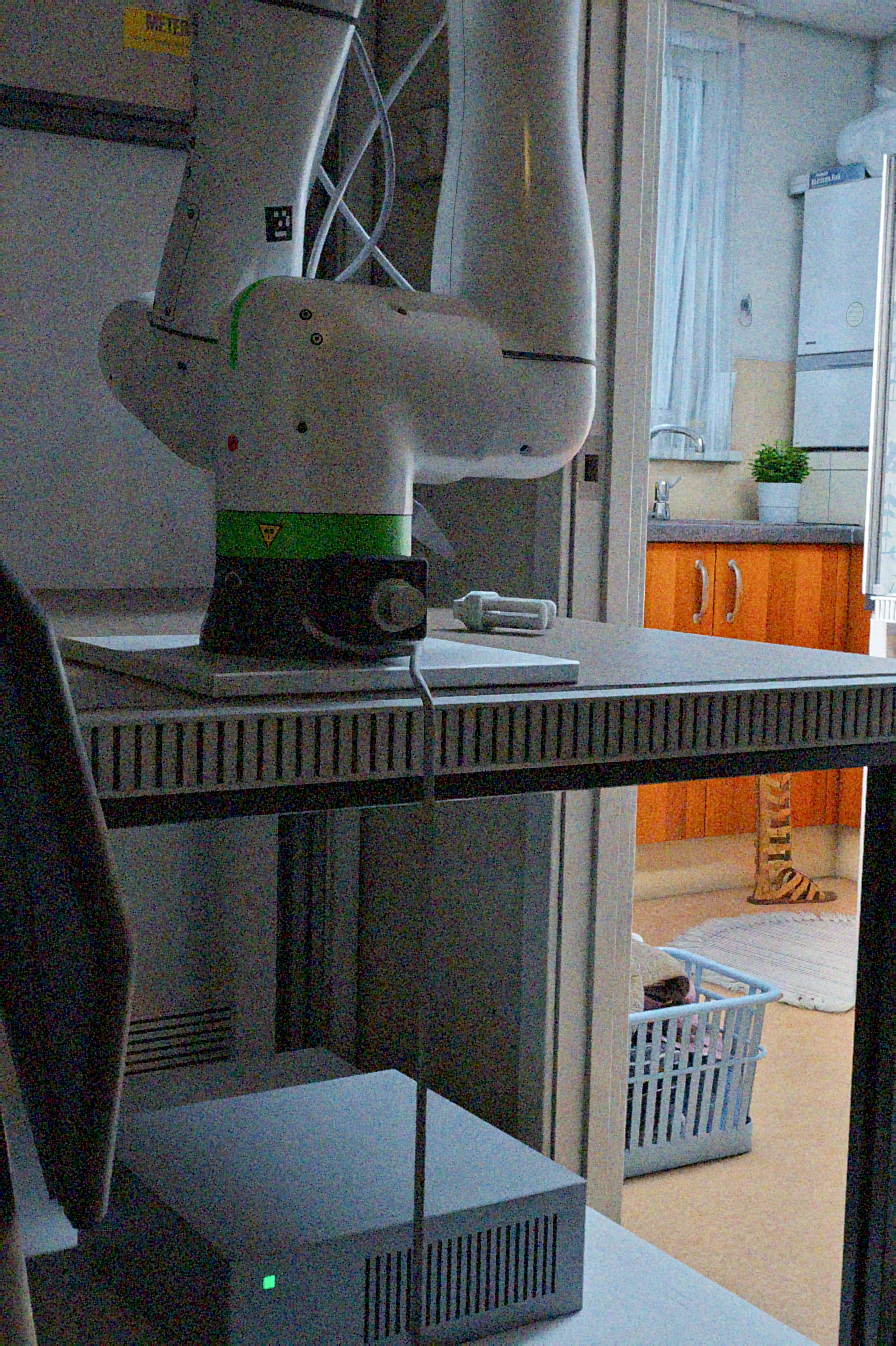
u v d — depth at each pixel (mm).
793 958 3721
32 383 2094
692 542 4170
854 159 4680
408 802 1118
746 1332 1547
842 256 4739
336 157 2216
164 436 1276
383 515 1174
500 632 1615
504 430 1247
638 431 2109
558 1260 1561
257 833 2465
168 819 1031
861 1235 1423
